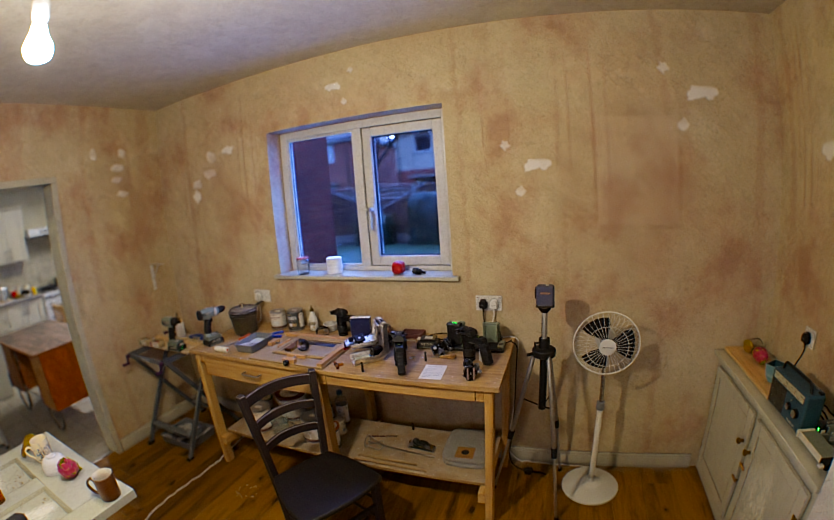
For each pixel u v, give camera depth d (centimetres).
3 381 301.2
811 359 132.0
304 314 266.2
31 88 158.0
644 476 204.1
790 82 136.9
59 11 101.4
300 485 164.2
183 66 197.4
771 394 128.6
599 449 220.7
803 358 138.7
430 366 191.4
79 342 223.2
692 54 160.6
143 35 145.6
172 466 234.6
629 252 193.2
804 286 141.3
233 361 215.9
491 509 183.1
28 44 49.1
